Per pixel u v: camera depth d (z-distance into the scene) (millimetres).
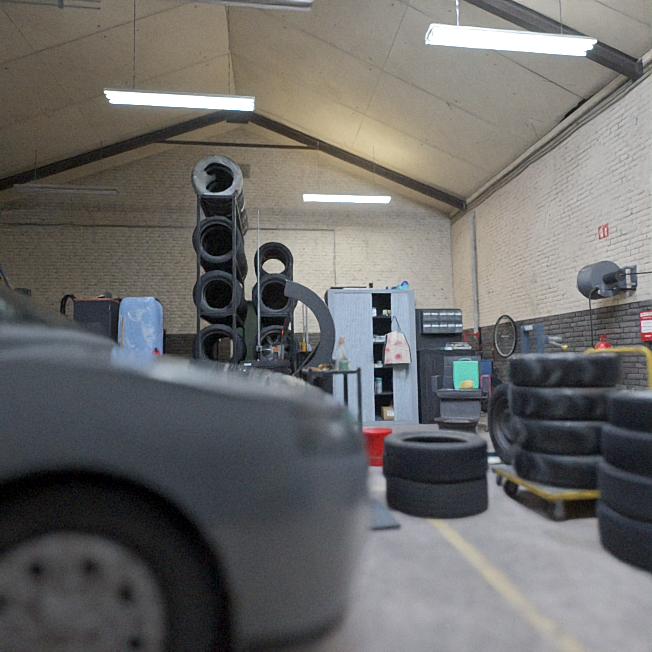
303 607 1066
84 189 7362
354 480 1180
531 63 5213
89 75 6278
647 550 1847
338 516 1113
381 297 6617
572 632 1473
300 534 1057
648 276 4638
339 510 1116
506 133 6529
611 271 4883
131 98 4796
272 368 5300
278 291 6685
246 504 1031
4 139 6853
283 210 9150
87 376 1030
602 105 5245
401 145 7764
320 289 9134
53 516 1000
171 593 1022
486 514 2588
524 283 6872
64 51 5733
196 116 8214
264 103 7994
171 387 1048
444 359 5729
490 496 2919
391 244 9400
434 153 7652
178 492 1014
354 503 1167
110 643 989
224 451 1036
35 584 978
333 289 6107
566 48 4200
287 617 1056
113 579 1001
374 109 7061
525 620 1545
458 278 9250
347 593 1173
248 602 1035
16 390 1004
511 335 7255
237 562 1028
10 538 987
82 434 1003
